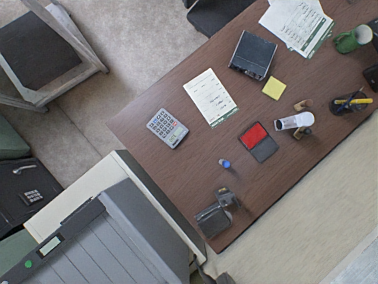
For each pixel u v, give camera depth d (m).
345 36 0.770
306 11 0.823
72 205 0.762
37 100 1.317
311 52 0.815
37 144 1.447
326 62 0.819
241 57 0.750
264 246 0.630
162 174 0.758
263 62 0.754
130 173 0.781
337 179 0.648
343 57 0.824
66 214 0.759
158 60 1.528
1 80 1.456
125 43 1.521
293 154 0.791
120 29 1.524
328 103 0.810
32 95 1.317
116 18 1.527
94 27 1.514
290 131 0.795
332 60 0.820
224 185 0.769
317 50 0.819
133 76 1.511
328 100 0.810
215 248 0.755
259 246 0.646
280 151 0.788
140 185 0.780
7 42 1.227
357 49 0.829
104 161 0.778
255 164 0.780
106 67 1.478
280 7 0.818
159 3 1.552
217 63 0.793
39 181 1.292
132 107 0.765
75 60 1.291
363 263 0.399
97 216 0.528
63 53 1.243
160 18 1.546
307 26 0.820
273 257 0.567
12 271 0.508
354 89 0.819
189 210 0.757
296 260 0.505
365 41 0.758
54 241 0.516
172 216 0.803
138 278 0.552
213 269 0.717
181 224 0.827
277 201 0.790
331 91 0.813
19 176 1.187
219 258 0.747
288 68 0.808
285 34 0.813
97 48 1.507
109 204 0.529
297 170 0.788
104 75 1.499
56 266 0.542
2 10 1.482
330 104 0.800
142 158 0.757
